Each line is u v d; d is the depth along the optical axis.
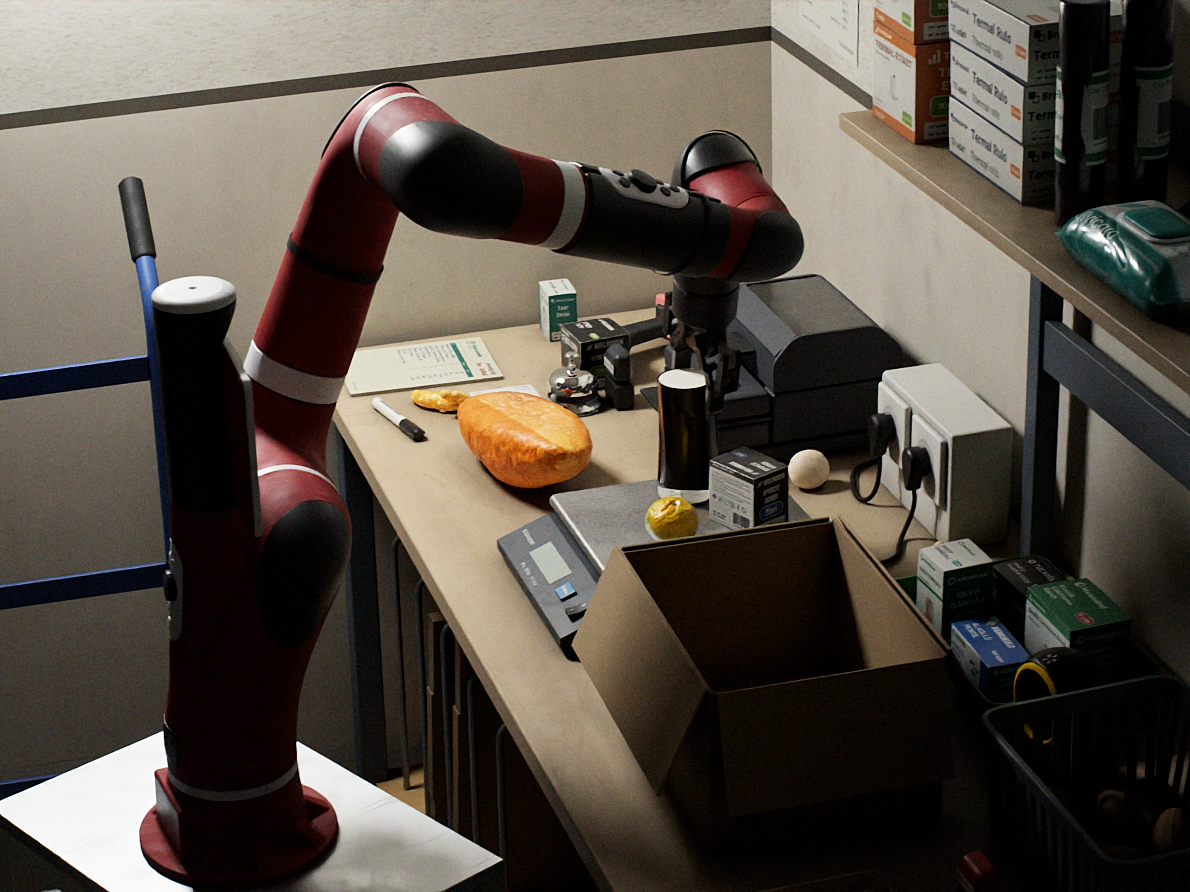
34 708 3.969
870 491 3.343
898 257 3.522
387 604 4.044
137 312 3.802
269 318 2.870
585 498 3.226
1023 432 3.204
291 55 3.729
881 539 3.218
